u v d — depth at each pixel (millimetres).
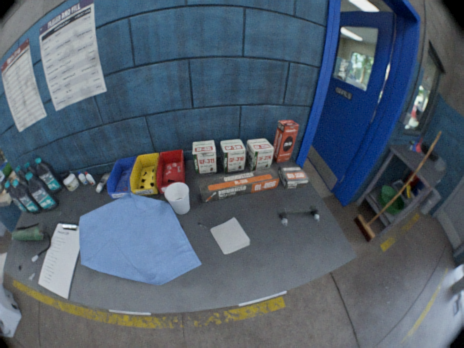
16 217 686
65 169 622
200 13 366
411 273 857
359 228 1374
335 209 1611
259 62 531
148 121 607
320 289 1014
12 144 364
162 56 448
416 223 1306
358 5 1014
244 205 590
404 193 1381
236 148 651
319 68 571
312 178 1985
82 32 268
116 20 299
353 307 834
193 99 591
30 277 234
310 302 947
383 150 1101
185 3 329
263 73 565
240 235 494
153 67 467
